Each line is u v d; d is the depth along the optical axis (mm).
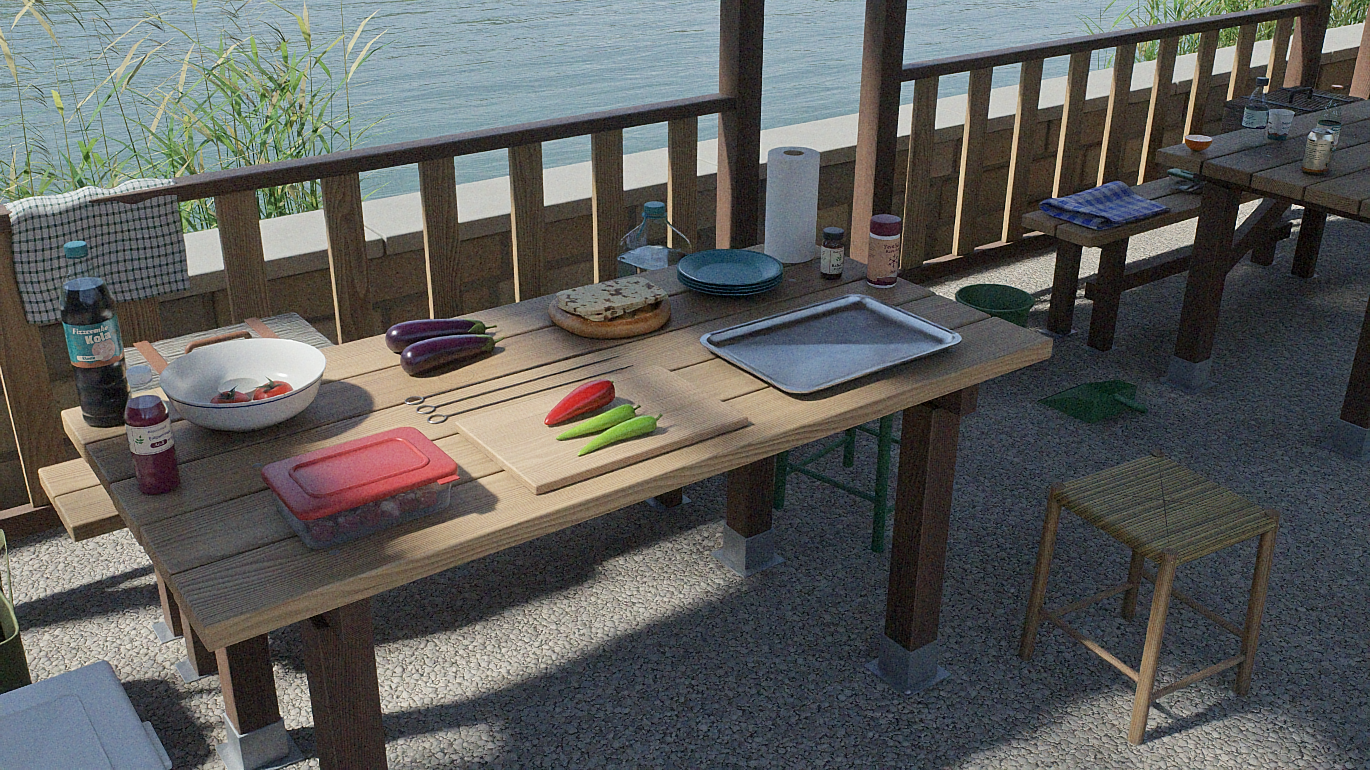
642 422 2051
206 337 2705
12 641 2280
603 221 3573
